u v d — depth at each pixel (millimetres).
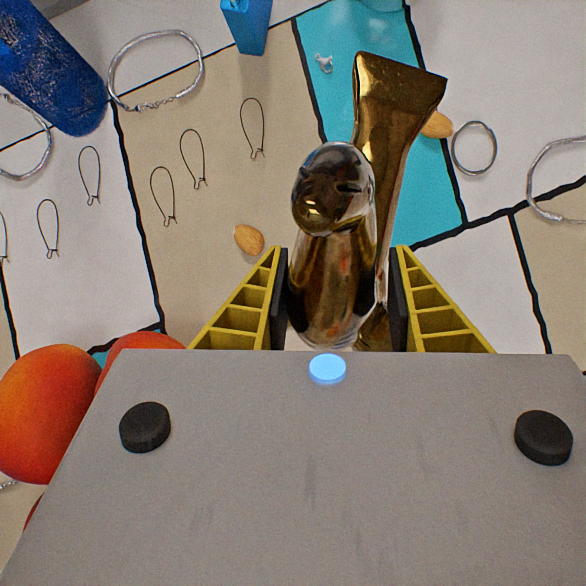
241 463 60
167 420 63
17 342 391
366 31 368
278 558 50
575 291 339
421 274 142
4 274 395
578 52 347
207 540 52
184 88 384
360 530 53
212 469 59
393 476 58
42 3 391
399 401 67
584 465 58
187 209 378
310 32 373
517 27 353
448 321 128
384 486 57
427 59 361
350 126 365
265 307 130
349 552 51
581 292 339
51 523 55
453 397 67
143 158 385
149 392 70
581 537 51
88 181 390
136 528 54
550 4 351
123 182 386
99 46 397
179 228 378
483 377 70
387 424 64
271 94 374
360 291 128
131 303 380
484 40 356
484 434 62
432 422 64
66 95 347
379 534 52
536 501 54
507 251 346
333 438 62
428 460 59
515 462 58
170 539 53
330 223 85
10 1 314
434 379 70
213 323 125
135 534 53
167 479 59
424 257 353
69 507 56
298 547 51
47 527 54
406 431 63
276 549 51
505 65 353
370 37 367
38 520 55
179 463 60
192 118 382
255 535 53
